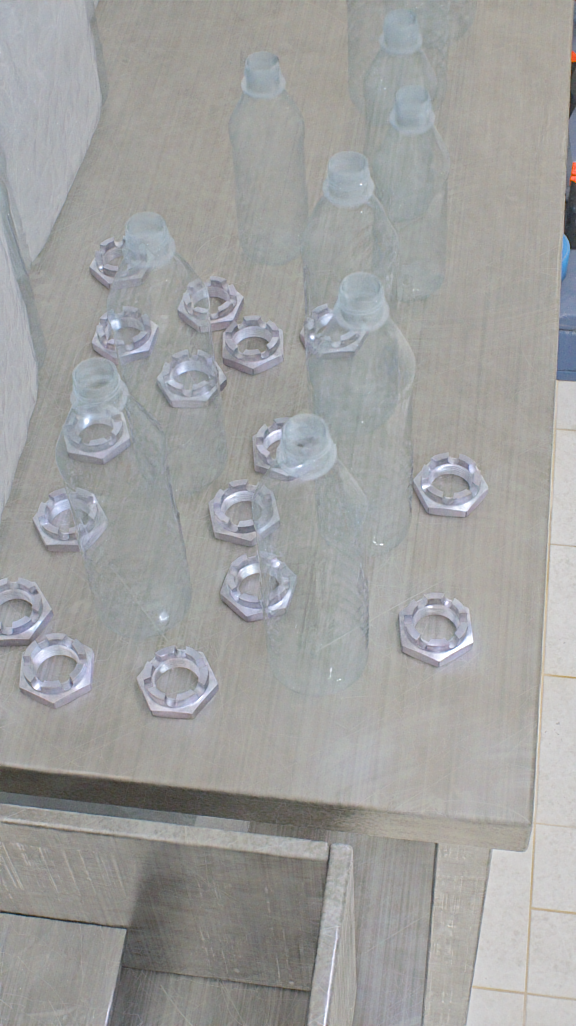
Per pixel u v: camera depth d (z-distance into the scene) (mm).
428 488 1014
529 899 1682
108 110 1319
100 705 941
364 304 1152
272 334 1117
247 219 1219
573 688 1849
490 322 1134
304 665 952
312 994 740
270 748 916
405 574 992
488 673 942
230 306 1134
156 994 953
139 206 1236
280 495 1039
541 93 1305
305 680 945
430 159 1256
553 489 2045
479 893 1010
